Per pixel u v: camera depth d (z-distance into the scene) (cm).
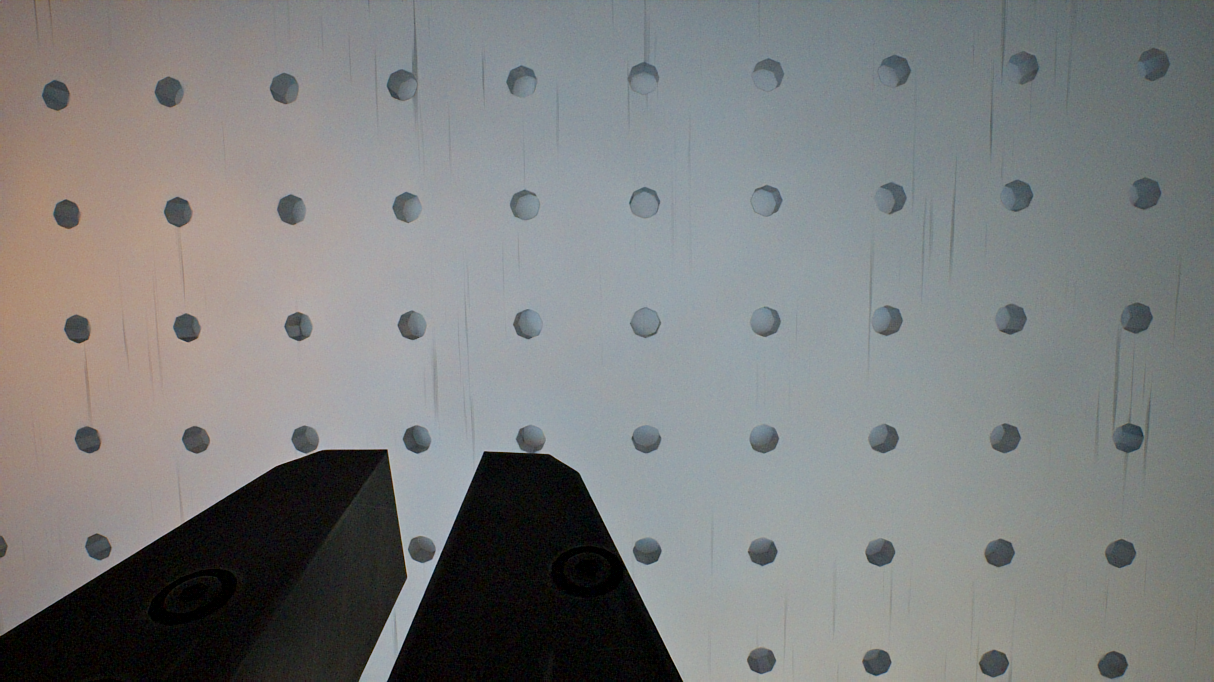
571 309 27.2
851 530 27.5
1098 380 26.4
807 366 26.9
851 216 26.3
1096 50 25.2
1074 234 25.9
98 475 28.9
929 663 28.0
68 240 27.9
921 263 26.3
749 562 27.9
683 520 27.8
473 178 26.8
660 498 27.8
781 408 27.2
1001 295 26.3
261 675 6.5
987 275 26.2
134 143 27.3
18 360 28.5
